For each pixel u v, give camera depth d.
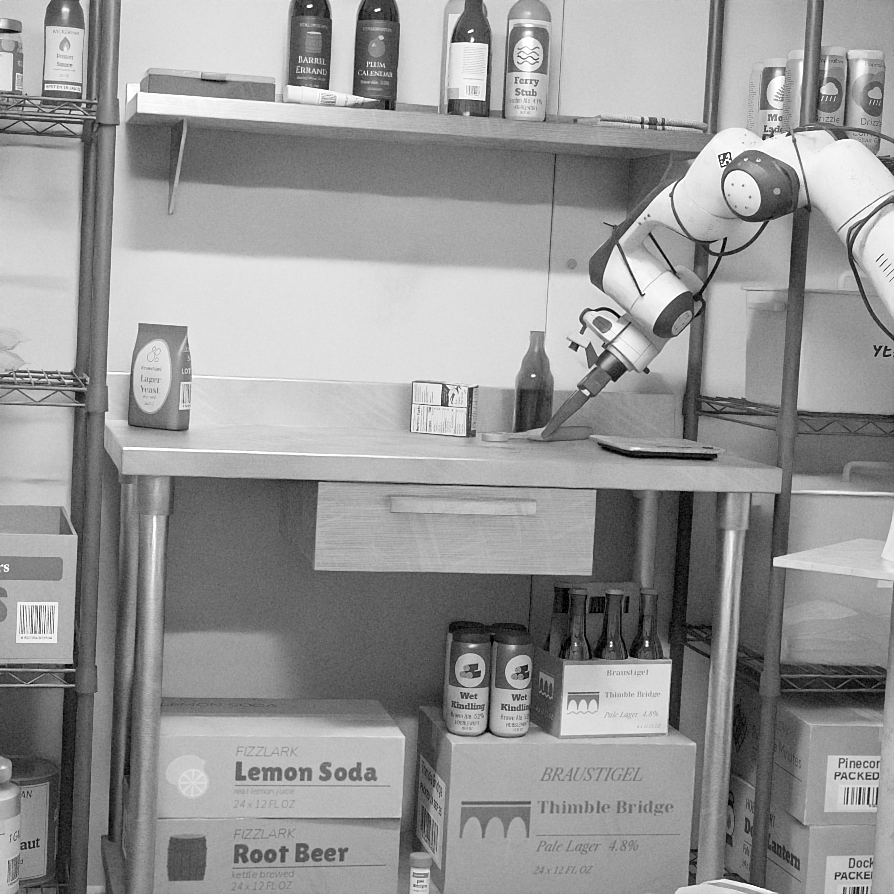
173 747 3.006
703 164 2.952
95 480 2.876
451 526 2.963
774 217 2.841
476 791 3.111
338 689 3.470
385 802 3.076
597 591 3.228
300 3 3.250
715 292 3.559
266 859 3.050
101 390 2.865
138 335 3.203
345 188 3.394
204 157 3.336
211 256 3.353
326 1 3.264
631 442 3.169
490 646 3.151
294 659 3.448
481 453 3.026
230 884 3.040
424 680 3.503
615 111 3.488
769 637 3.138
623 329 3.257
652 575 3.492
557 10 3.448
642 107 3.498
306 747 3.044
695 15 3.504
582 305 3.506
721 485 3.027
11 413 3.303
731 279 3.563
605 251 3.191
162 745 3.002
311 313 3.400
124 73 3.294
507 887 3.135
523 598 3.530
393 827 3.094
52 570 2.905
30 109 3.266
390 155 3.406
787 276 3.587
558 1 3.447
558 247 3.487
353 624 3.466
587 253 3.500
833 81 3.106
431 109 3.401
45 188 3.283
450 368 3.463
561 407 3.316
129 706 3.304
